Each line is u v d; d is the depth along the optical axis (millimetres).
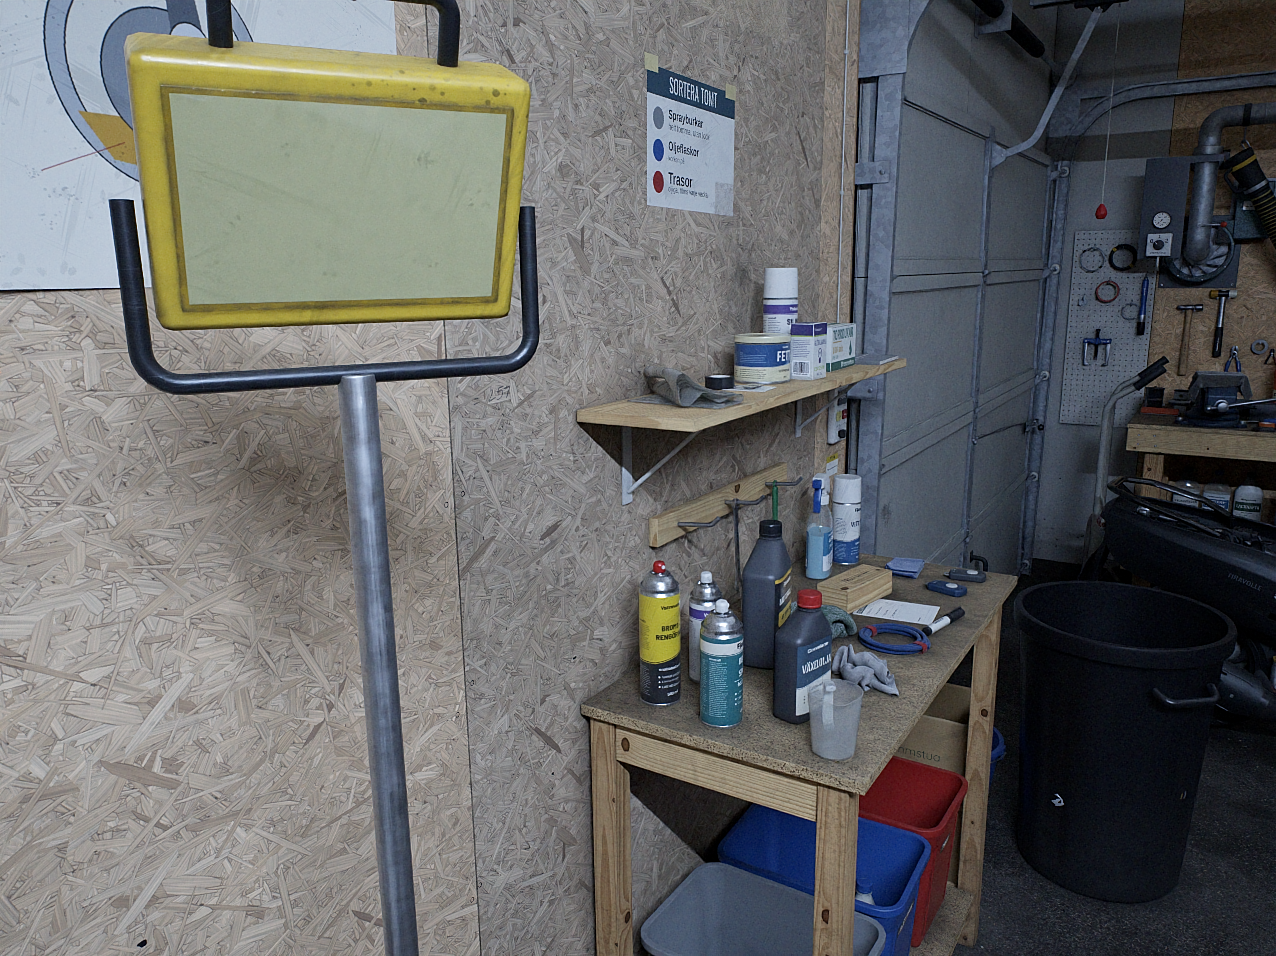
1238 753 3065
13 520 756
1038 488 4664
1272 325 4079
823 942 1332
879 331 2372
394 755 624
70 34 751
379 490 588
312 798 1046
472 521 1222
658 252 1535
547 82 1256
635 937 1715
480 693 1272
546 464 1342
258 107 488
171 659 885
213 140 488
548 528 1362
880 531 2744
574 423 1389
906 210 2633
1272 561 2824
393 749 623
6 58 714
